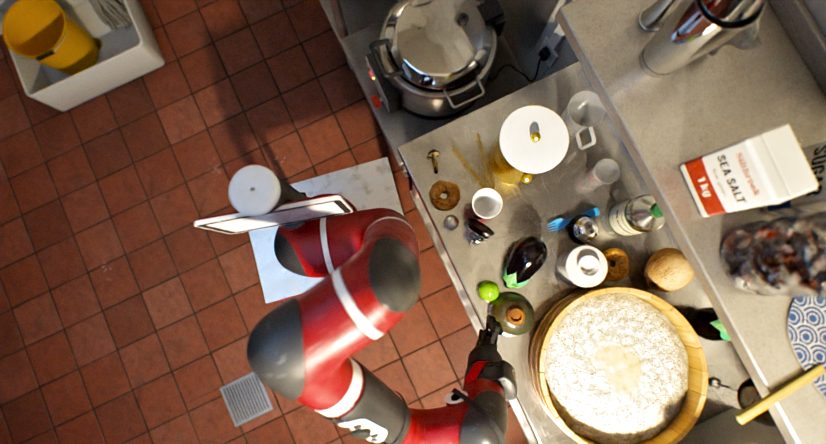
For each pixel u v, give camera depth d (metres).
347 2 1.992
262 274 1.275
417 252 0.689
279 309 0.545
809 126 0.731
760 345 0.696
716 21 0.573
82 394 2.079
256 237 1.287
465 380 0.858
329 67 2.216
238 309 2.102
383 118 1.724
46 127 2.223
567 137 1.068
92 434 2.057
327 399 0.591
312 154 2.170
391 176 1.295
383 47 1.523
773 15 0.752
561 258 1.193
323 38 2.233
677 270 1.107
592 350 1.137
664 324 1.143
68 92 2.110
